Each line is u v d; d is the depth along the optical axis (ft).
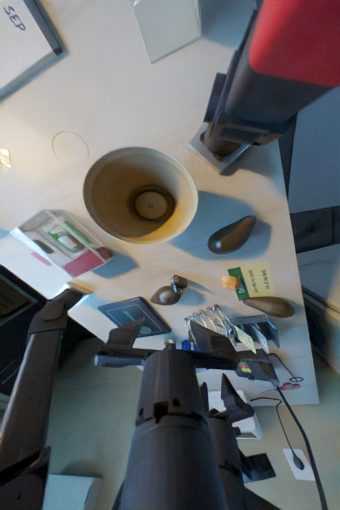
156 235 0.864
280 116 0.335
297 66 0.204
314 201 3.402
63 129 0.777
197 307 1.422
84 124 0.761
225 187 0.874
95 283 1.336
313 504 1.776
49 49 0.620
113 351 0.546
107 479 2.507
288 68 0.209
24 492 0.446
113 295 1.403
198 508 0.208
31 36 0.605
